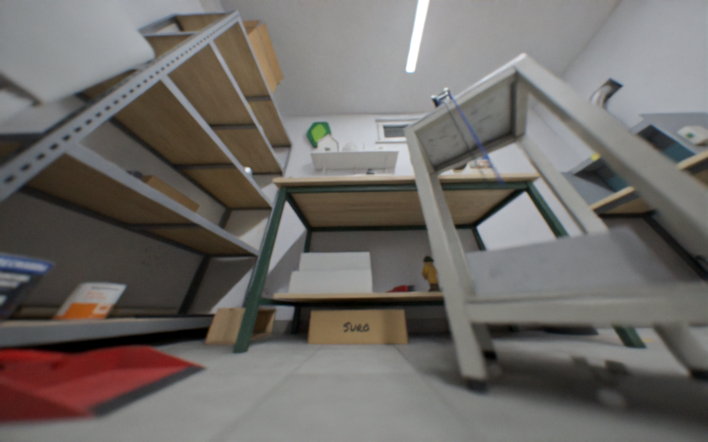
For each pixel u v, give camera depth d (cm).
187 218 86.4
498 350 58.4
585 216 47.8
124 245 89.5
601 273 29.4
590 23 167.8
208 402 26.9
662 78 135.2
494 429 20.0
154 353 43.0
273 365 45.3
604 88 163.9
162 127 91.2
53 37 37.0
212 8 141.7
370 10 160.8
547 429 19.8
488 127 67.7
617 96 160.0
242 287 127.4
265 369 42.2
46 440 18.6
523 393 28.4
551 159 188.6
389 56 190.2
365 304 113.3
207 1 137.8
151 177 87.7
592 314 25.0
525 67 47.2
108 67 45.3
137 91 61.8
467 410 24.0
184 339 88.4
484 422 21.3
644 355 48.3
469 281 58.5
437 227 44.7
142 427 21.0
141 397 28.1
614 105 162.1
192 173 121.7
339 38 177.4
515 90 54.1
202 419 22.6
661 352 50.8
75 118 48.0
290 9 159.9
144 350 43.0
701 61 118.8
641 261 27.4
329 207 117.8
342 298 84.4
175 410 24.6
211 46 94.1
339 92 221.5
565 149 196.5
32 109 64.5
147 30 100.6
